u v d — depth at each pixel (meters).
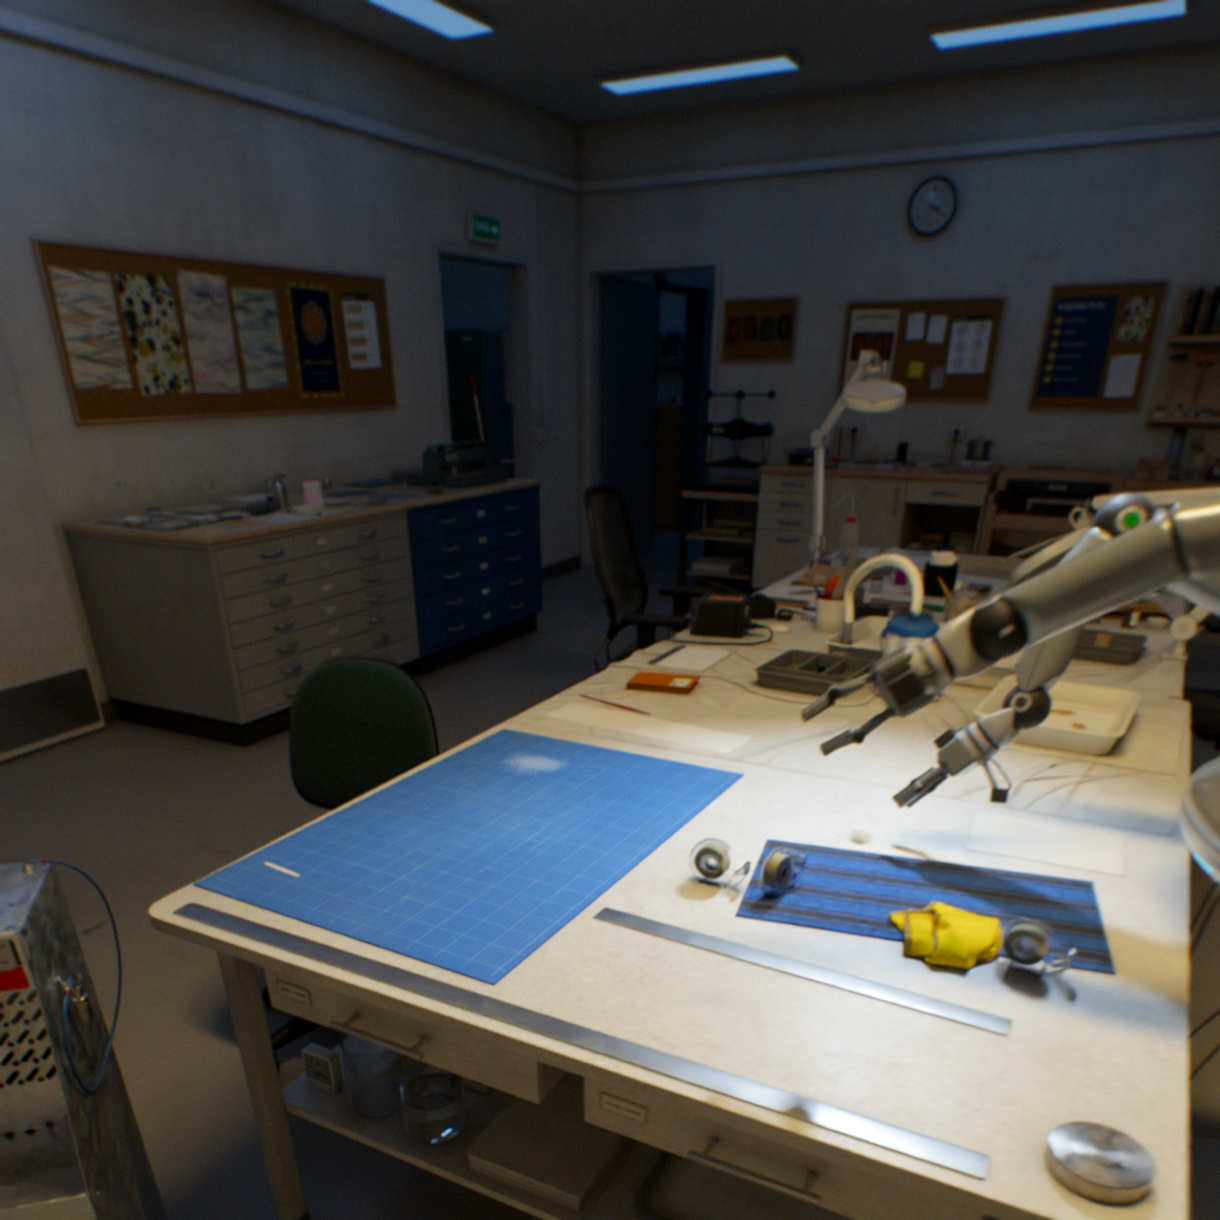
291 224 4.931
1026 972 1.329
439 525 5.131
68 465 4.221
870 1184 1.125
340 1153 2.092
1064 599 1.058
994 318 6.156
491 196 6.203
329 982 1.338
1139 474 5.634
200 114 4.369
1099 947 1.378
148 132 4.183
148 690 4.476
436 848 1.678
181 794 3.880
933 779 1.594
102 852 3.414
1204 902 1.558
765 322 6.790
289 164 4.838
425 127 5.571
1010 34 4.938
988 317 6.168
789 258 6.558
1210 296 5.487
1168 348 5.811
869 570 2.523
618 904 1.504
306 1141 2.125
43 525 4.114
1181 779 1.948
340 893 1.535
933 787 1.649
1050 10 4.680
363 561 4.692
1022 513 6.571
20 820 3.663
